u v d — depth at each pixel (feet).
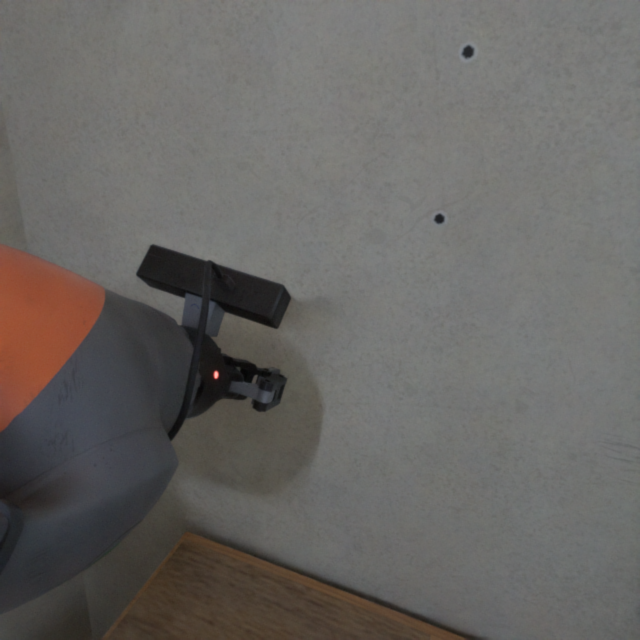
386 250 1.795
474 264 1.710
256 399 1.469
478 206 1.638
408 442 2.061
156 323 1.096
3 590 0.645
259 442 2.334
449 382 1.902
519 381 1.809
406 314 1.859
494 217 1.634
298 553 2.518
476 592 2.230
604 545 1.936
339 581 2.493
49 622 3.067
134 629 2.188
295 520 2.441
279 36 1.651
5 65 2.041
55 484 0.725
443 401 1.940
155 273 1.462
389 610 2.344
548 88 1.459
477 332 1.794
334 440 2.184
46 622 3.043
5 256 0.806
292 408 2.197
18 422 0.714
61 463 0.742
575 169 1.510
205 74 1.780
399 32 1.532
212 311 1.419
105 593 3.245
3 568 0.613
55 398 0.743
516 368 1.795
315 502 2.354
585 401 1.757
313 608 2.322
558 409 1.799
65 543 0.692
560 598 2.093
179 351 1.129
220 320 1.475
